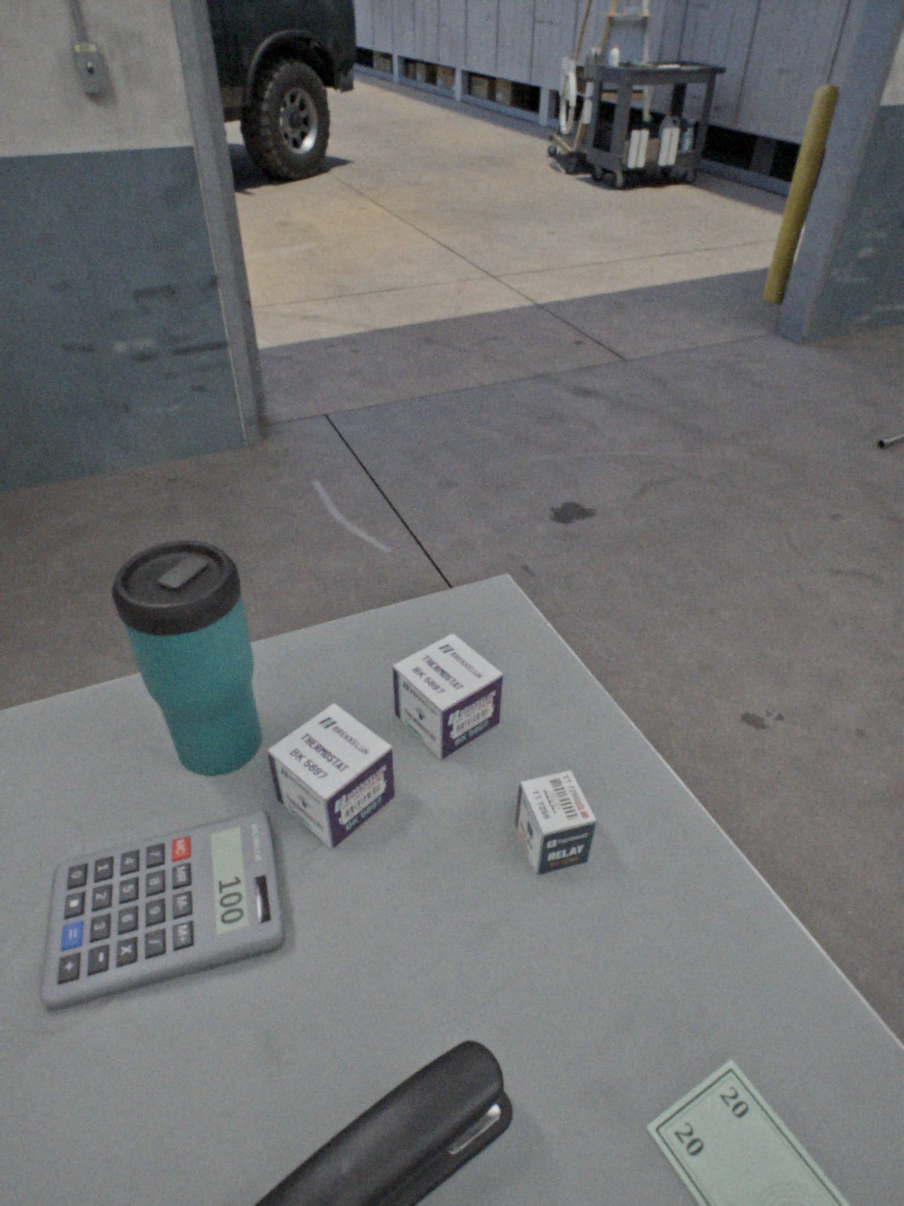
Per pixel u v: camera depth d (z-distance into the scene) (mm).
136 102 2196
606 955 496
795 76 6039
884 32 3077
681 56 7035
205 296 2569
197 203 2402
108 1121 421
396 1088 386
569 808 522
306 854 550
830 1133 421
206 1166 406
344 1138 370
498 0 9440
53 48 2056
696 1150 412
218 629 516
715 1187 400
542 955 495
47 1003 459
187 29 2139
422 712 606
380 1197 355
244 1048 450
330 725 567
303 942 500
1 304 2342
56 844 554
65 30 2045
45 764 609
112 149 2236
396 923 511
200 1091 433
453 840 560
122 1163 406
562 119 7088
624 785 600
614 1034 459
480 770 610
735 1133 419
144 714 651
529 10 8926
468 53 10386
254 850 530
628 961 493
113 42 2099
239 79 5831
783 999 475
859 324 3942
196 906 500
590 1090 435
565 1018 465
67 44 2063
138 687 676
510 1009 469
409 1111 375
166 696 538
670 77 6113
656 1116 426
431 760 617
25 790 590
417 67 12344
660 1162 409
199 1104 428
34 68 2063
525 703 666
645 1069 444
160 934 484
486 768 611
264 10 5801
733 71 6558
